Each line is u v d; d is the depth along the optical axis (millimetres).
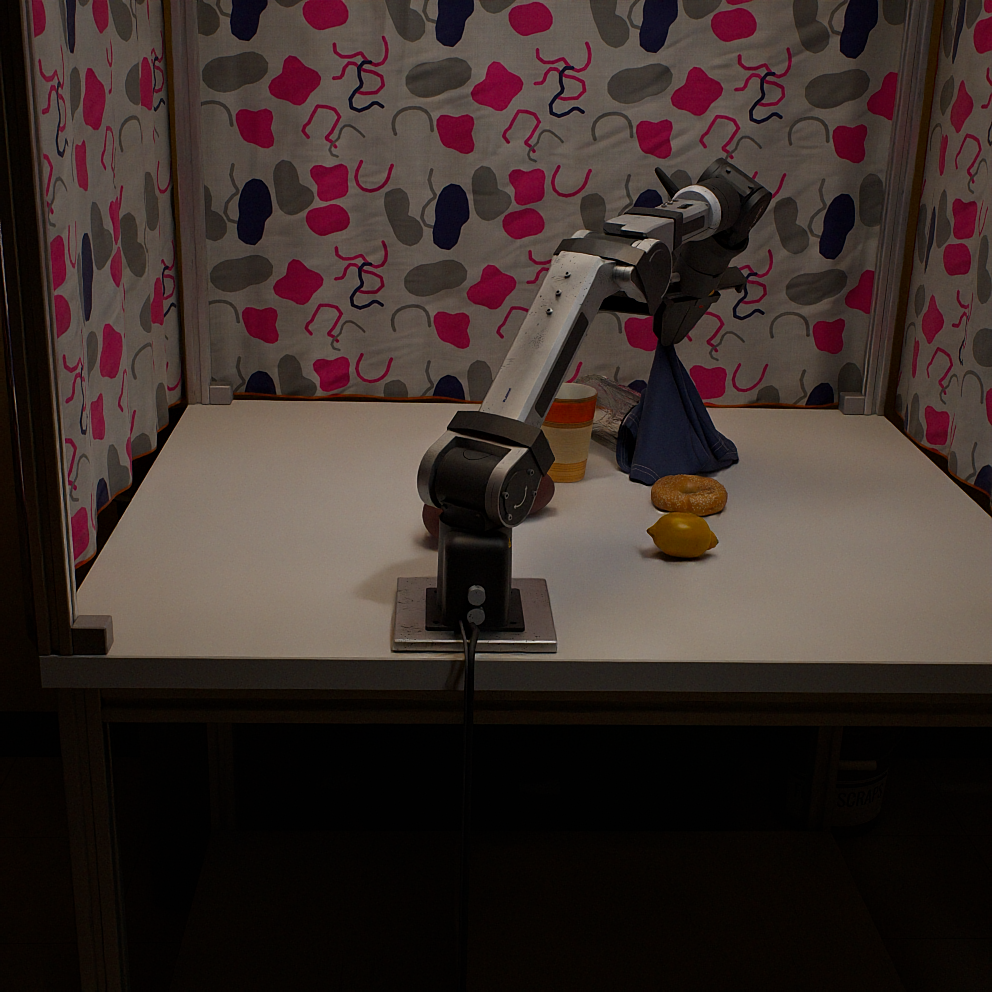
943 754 2931
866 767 2554
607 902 1873
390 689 1260
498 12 1866
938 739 2919
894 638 1319
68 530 1218
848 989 1882
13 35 1065
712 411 2032
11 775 2766
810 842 2209
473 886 1898
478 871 1931
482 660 1254
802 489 1716
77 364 1385
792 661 1268
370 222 1965
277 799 2307
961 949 2339
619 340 2020
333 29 1876
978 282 1710
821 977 1903
